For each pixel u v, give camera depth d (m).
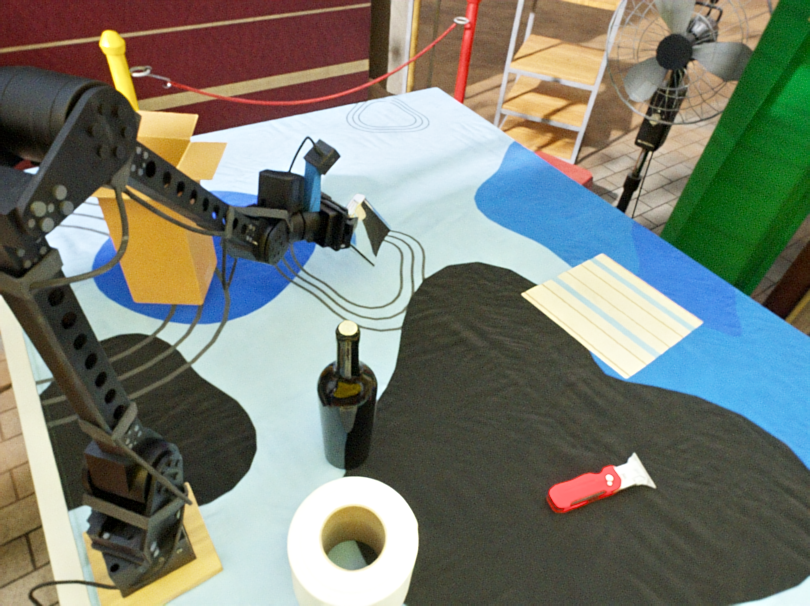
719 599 0.749
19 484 1.553
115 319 1.016
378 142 1.567
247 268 1.144
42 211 0.369
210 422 0.878
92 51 2.408
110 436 0.539
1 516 1.487
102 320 1.011
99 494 0.639
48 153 0.372
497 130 1.679
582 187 1.482
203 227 0.670
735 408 0.985
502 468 0.862
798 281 1.847
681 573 0.769
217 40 2.682
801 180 1.332
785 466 0.908
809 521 0.841
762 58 1.236
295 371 0.964
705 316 1.154
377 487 0.709
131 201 0.894
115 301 1.048
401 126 1.647
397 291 1.131
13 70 0.399
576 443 0.906
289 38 2.885
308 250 1.201
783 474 0.897
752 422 0.966
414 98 1.793
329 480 0.824
